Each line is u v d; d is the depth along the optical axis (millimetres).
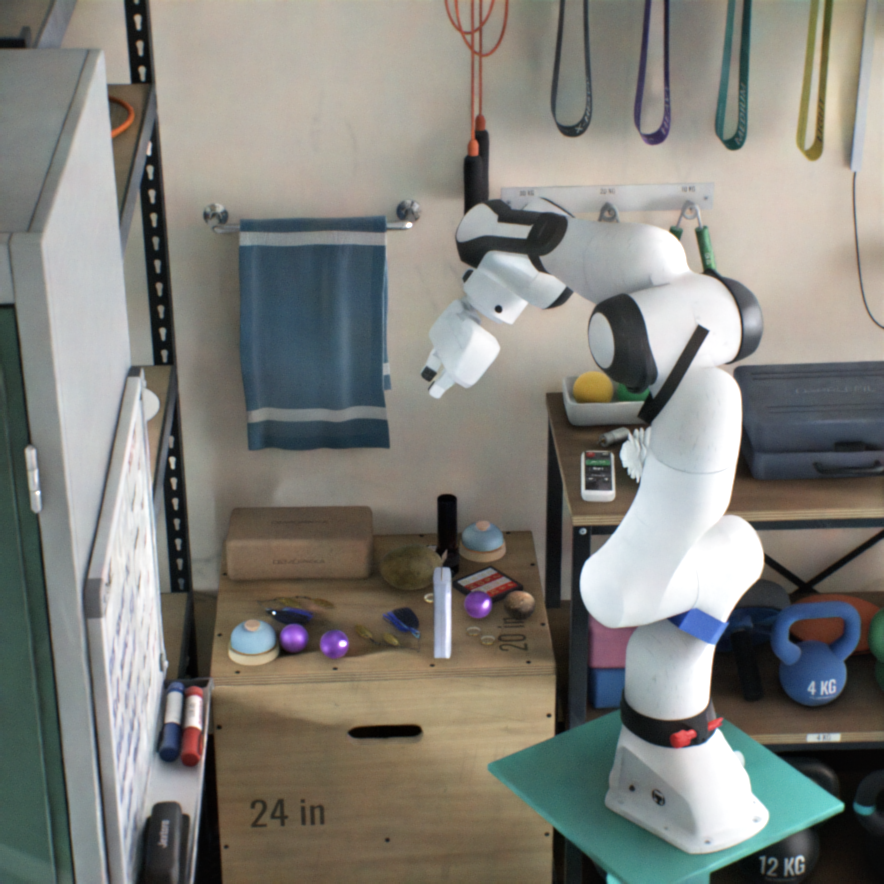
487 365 2960
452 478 3476
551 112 3195
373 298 3239
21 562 1533
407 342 3358
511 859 3273
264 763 3166
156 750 1965
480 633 3186
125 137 2878
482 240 2837
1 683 1581
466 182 3176
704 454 2530
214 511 3481
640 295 2540
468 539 3378
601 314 2533
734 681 3324
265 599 3280
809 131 3232
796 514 3023
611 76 3174
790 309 3368
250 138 3188
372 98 3170
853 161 3246
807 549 3576
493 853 3266
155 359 3298
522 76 3167
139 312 3310
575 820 2779
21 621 1557
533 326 3357
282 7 3099
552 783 2851
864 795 3399
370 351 3282
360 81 3157
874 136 3241
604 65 3166
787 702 3272
